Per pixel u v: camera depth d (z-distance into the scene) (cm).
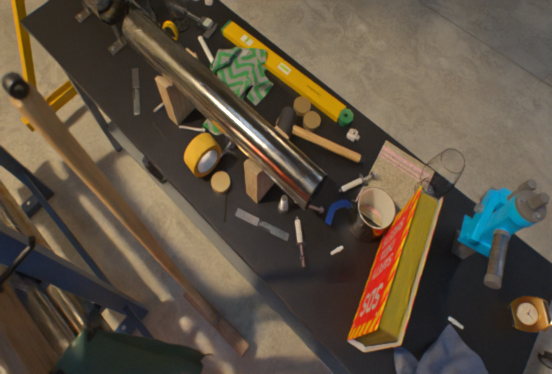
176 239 179.8
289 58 122.0
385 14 245.4
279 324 165.1
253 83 115.7
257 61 119.2
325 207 100.9
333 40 234.9
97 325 43.3
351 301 90.9
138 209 185.6
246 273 153.7
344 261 94.9
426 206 73.5
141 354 62.1
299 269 93.8
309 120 110.1
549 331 166.7
